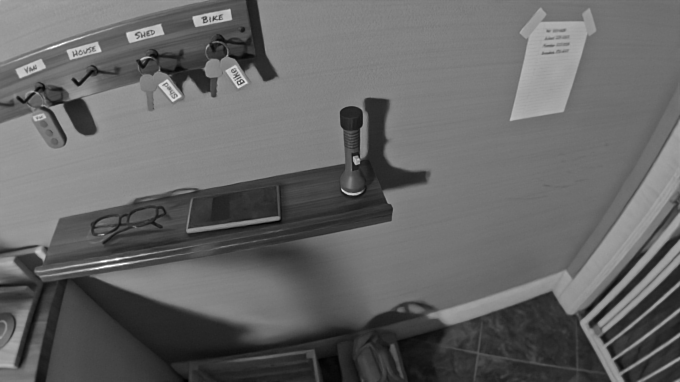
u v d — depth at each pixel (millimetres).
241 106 515
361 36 480
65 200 546
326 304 985
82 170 516
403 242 851
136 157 528
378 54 505
